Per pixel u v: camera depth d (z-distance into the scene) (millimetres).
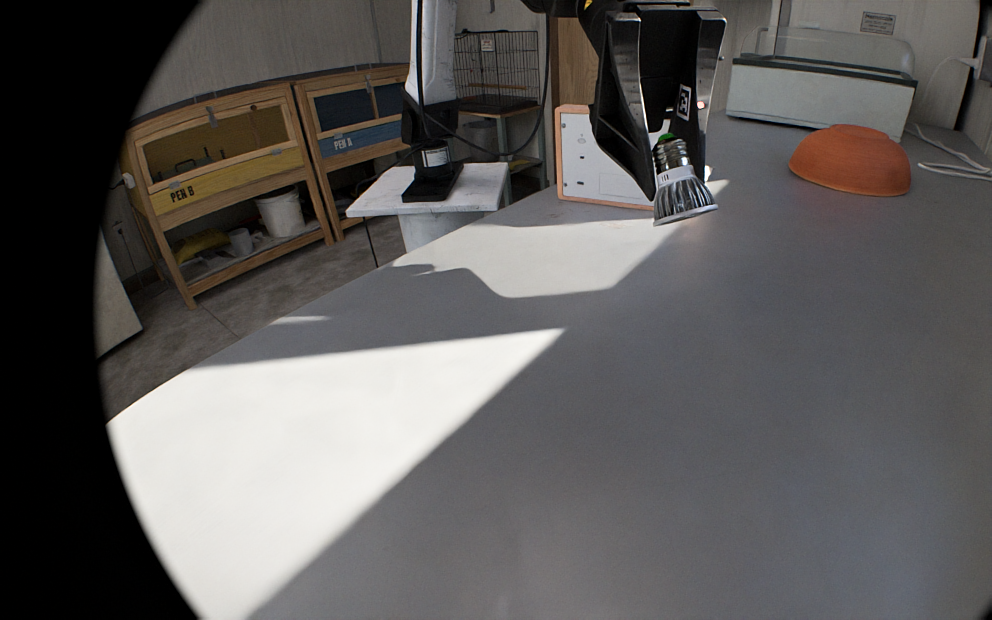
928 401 257
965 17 1021
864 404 257
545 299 354
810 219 505
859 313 340
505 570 177
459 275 386
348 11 2647
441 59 592
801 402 259
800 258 419
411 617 159
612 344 305
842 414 250
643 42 294
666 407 256
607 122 326
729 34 2132
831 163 597
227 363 282
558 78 2863
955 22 1046
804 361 291
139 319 1843
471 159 3114
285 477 209
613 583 173
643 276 386
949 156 841
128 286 2014
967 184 671
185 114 1633
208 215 2332
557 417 249
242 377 270
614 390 267
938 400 258
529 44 2749
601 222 489
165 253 1737
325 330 316
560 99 2936
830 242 452
